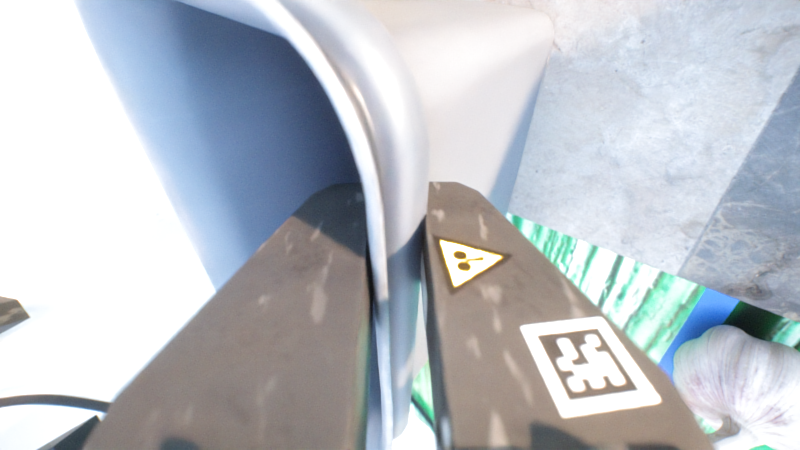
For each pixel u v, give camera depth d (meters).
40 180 0.278
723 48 0.128
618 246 0.190
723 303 0.173
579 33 0.153
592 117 0.167
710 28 0.127
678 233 0.168
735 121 0.136
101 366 0.360
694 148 0.148
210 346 0.058
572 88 0.166
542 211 0.209
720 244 0.160
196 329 0.061
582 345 0.058
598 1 0.144
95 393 0.370
